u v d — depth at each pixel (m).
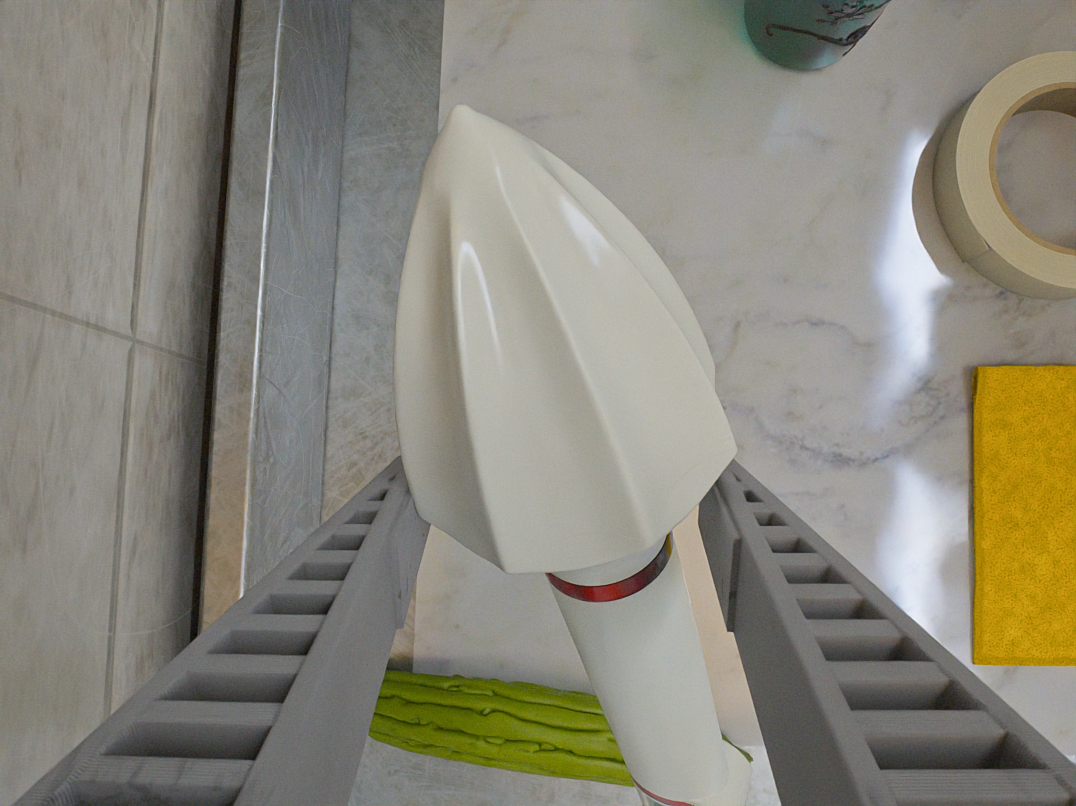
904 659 0.093
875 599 0.100
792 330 0.414
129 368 0.277
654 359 0.116
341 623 0.097
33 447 0.226
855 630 0.094
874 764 0.073
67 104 0.235
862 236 0.417
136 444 0.283
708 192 0.420
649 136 0.423
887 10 0.426
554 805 0.399
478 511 0.121
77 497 0.248
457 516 0.130
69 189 0.238
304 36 0.356
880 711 0.081
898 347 0.412
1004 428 0.403
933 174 0.417
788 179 0.420
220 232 0.348
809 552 0.114
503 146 0.104
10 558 0.217
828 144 0.421
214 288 0.344
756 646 0.108
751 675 0.111
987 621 0.397
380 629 0.114
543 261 0.105
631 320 0.113
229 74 0.350
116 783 0.073
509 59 0.429
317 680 0.086
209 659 0.090
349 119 0.429
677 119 0.424
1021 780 0.071
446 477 0.125
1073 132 0.418
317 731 0.084
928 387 0.410
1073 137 0.418
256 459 0.318
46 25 0.223
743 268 0.417
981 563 0.398
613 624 0.152
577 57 0.428
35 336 0.225
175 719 0.081
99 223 0.255
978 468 0.402
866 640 0.093
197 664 0.089
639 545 0.119
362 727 0.103
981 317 0.412
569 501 0.118
